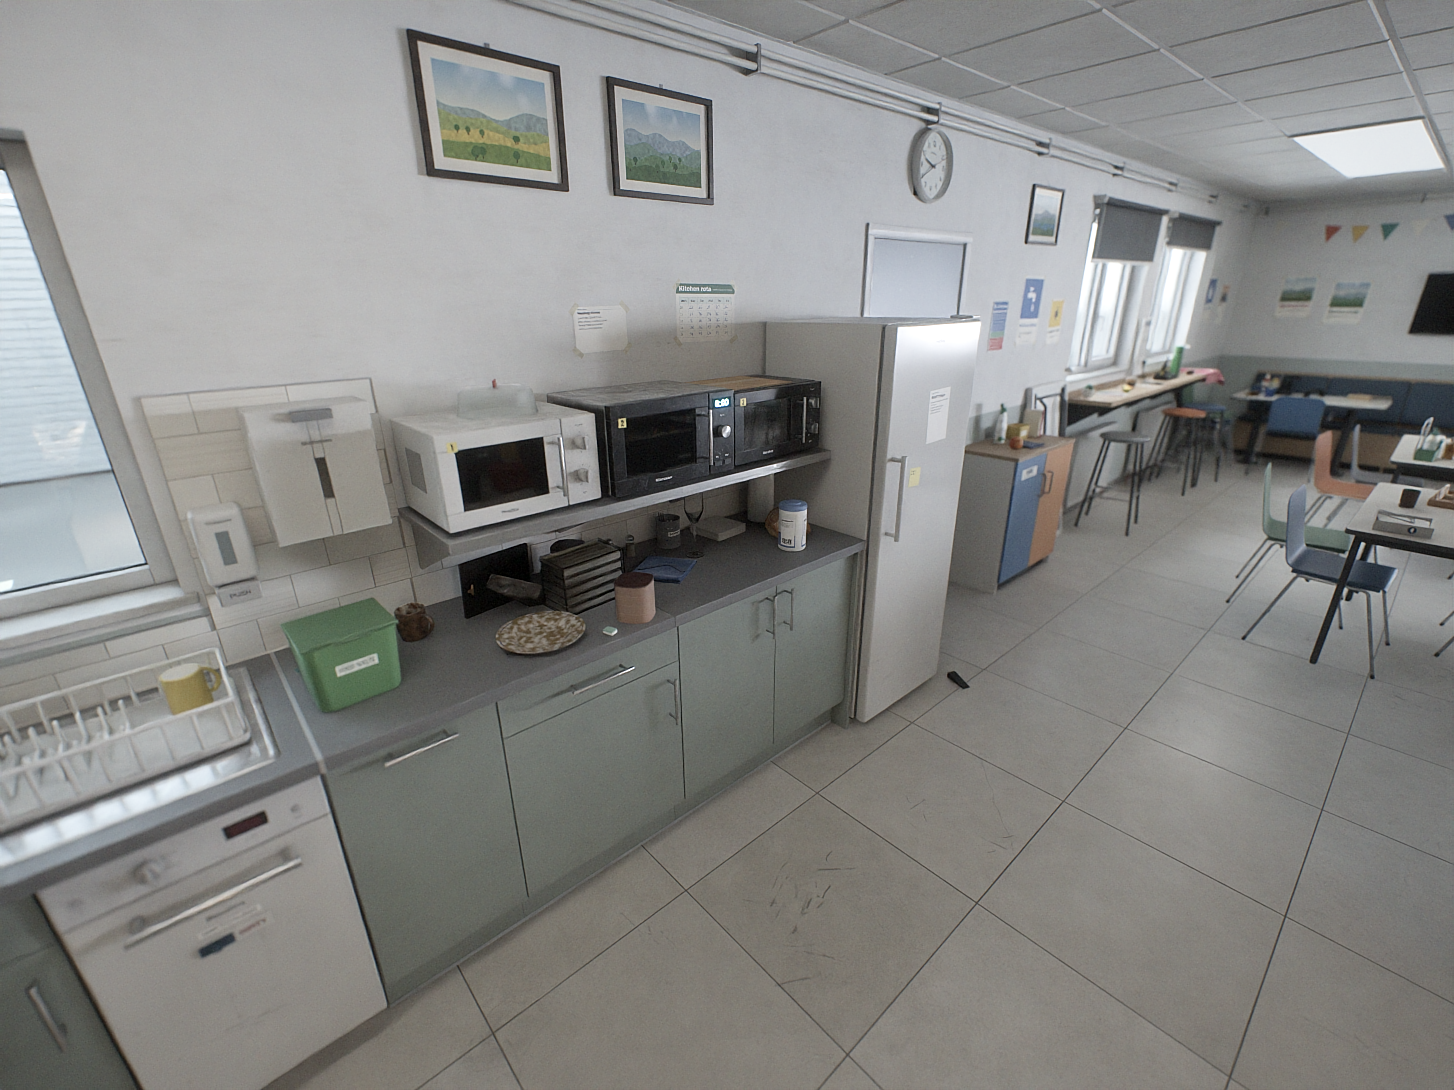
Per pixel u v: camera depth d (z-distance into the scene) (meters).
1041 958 1.874
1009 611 3.919
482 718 1.652
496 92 1.810
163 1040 1.334
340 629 1.522
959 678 3.212
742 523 2.655
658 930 1.978
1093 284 5.164
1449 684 3.127
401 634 1.824
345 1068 1.634
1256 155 4.572
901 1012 1.740
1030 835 2.300
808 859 2.218
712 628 2.142
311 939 1.489
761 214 2.555
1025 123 3.597
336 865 1.482
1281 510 5.615
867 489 2.514
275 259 1.589
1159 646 3.506
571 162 2.006
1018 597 4.096
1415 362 6.550
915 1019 1.723
